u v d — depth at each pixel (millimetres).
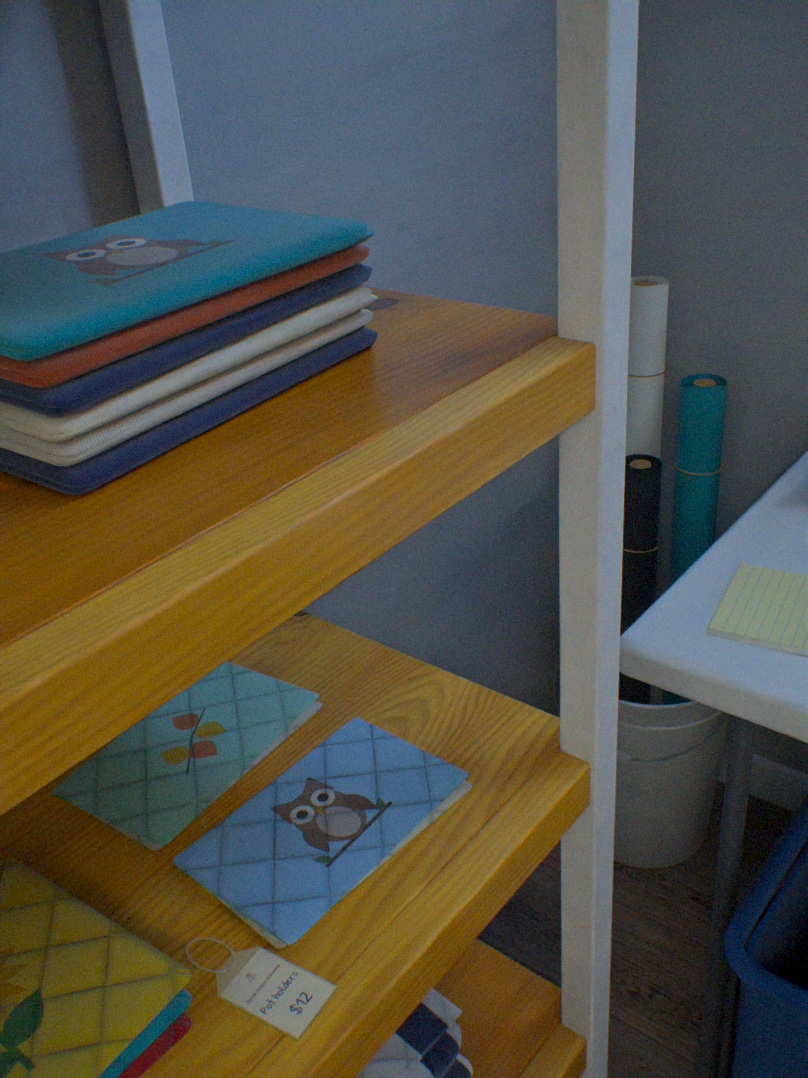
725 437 1575
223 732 861
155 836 765
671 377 1590
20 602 430
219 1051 622
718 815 1797
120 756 845
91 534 477
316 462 525
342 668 942
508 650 1610
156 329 525
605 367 652
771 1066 1021
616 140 591
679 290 1520
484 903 726
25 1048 594
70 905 683
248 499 495
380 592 1307
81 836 785
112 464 517
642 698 1577
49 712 389
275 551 463
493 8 1183
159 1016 620
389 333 689
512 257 1342
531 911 1652
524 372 609
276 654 969
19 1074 580
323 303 622
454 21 1138
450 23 1133
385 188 1121
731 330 1496
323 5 988
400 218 1153
